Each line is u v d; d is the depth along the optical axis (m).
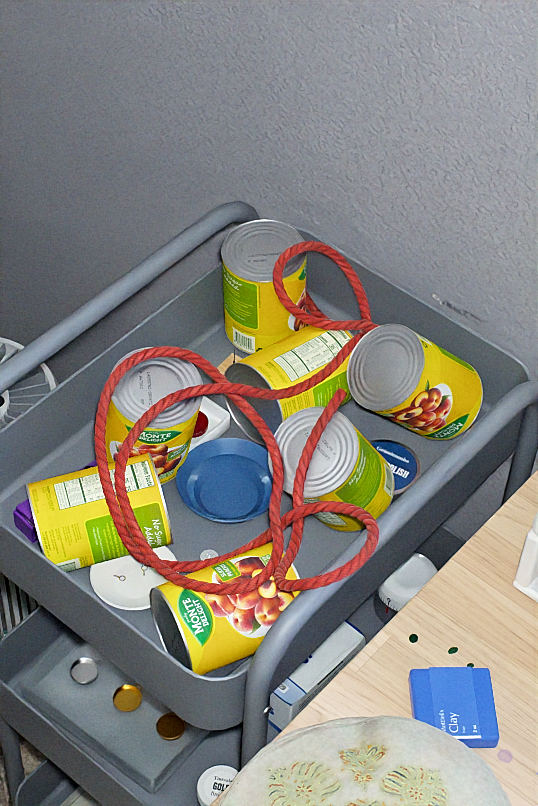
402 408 1.315
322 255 1.470
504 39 1.220
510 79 1.240
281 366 1.325
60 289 1.925
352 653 1.513
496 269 1.377
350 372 1.345
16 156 1.815
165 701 1.213
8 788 1.879
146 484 1.240
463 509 1.618
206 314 1.461
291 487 1.249
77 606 1.222
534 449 1.373
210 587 1.184
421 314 1.422
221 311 1.481
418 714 1.087
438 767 0.947
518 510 1.224
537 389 1.295
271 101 1.452
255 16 1.399
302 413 1.268
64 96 1.677
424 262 1.436
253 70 1.444
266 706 1.170
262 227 1.420
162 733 1.503
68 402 1.352
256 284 1.382
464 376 1.359
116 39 1.557
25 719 1.468
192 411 1.263
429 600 1.166
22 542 1.224
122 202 1.719
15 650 1.518
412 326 1.440
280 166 1.498
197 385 1.266
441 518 1.333
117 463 1.233
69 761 1.452
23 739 1.922
